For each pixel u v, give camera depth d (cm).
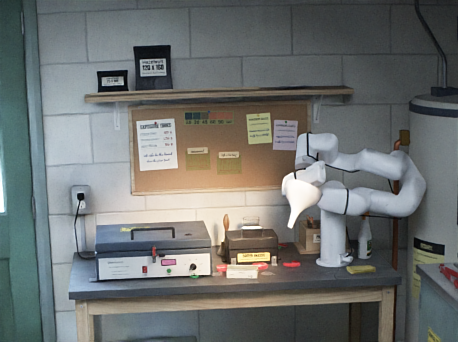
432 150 374.1
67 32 400.1
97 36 400.8
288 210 422.4
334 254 385.0
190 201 420.6
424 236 386.5
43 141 411.0
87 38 401.0
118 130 411.7
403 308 435.5
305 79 407.2
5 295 431.2
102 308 373.8
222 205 421.3
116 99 391.4
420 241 389.0
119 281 378.4
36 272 427.9
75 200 415.5
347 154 379.7
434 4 399.0
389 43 403.4
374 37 402.7
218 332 436.7
